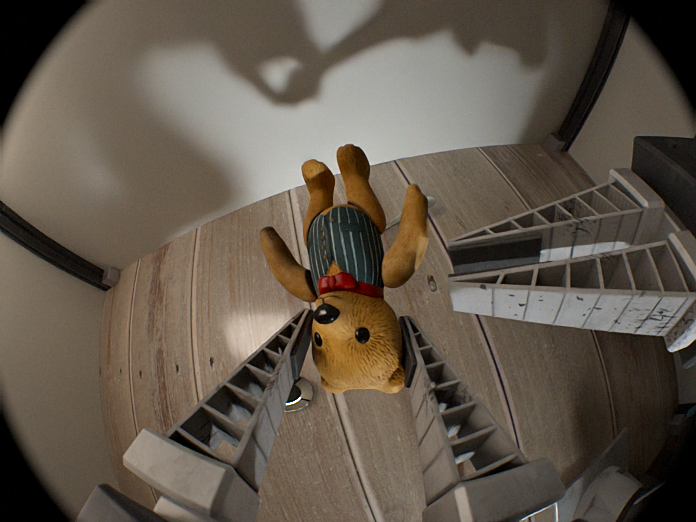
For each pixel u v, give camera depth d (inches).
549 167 13.80
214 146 10.08
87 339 10.56
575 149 13.48
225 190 13.16
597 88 6.96
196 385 10.09
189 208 13.15
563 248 2.06
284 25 5.62
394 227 12.74
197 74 6.17
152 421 9.07
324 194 4.12
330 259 3.30
